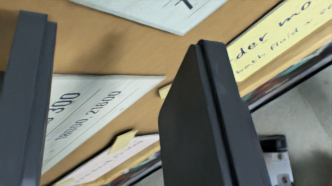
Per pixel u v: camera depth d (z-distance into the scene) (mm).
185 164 78
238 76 241
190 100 79
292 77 415
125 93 171
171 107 91
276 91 451
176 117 87
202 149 70
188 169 76
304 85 439
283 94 453
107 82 150
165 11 117
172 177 85
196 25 145
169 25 127
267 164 458
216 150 64
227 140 65
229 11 147
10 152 52
